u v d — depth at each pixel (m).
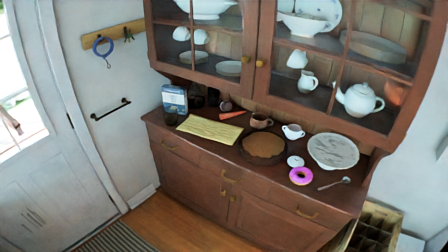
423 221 0.953
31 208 1.023
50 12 0.789
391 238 0.959
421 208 0.946
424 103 0.774
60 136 1.087
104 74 1.175
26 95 1.893
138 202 1.798
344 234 1.104
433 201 0.872
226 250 1.449
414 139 0.873
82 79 1.081
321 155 0.993
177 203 1.821
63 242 1.281
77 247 1.380
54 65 0.914
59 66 0.937
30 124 1.512
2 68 1.747
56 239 1.223
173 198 1.864
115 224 1.602
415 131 0.856
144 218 1.683
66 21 0.884
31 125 1.502
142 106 1.486
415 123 0.843
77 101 1.103
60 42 0.907
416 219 0.990
